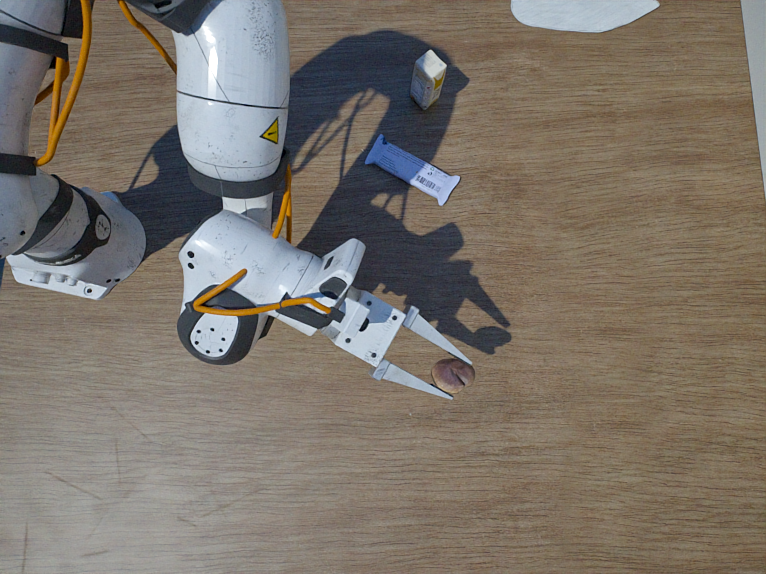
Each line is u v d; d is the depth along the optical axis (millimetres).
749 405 779
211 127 461
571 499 756
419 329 607
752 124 864
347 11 908
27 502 759
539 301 810
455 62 888
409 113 871
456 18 904
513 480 761
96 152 861
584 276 817
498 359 794
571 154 856
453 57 890
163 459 769
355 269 523
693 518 750
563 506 754
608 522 749
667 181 846
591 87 878
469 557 742
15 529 752
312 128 867
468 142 861
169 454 770
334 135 864
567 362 792
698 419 776
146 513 755
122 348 800
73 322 808
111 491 761
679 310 806
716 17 902
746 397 781
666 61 887
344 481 762
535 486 759
